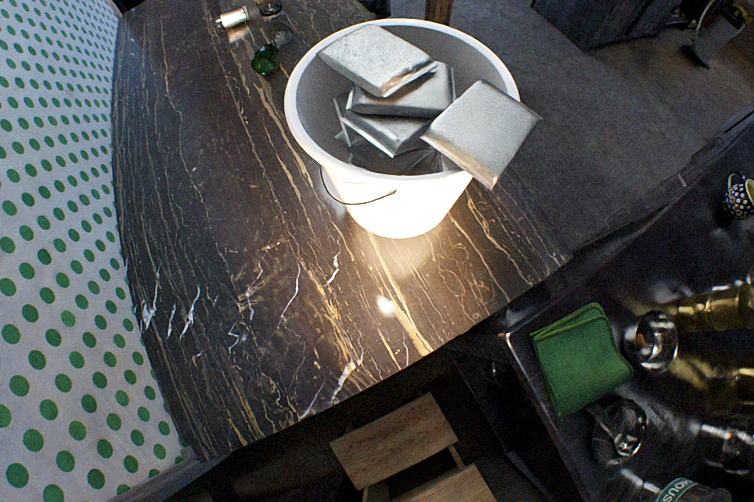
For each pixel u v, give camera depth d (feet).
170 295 1.659
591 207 4.726
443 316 1.653
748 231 1.620
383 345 1.606
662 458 1.194
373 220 1.496
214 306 1.649
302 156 1.933
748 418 0.960
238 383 1.527
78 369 0.986
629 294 1.483
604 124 5.289
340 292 1.685
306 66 1.088
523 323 1.448
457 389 3.923
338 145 1.653
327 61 1.003
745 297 1.000
